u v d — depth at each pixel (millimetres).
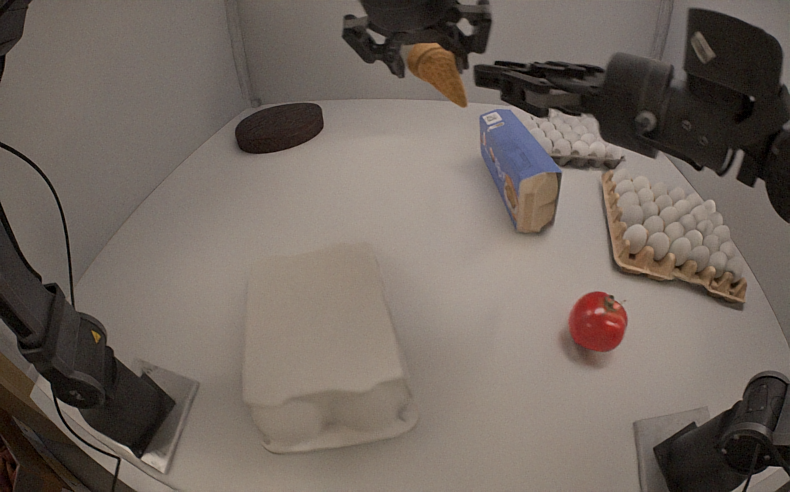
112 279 443
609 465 256
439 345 382
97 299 407
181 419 283
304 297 302
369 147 748
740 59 103
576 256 486
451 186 625
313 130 788
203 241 517
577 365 352
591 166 702
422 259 486
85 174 436
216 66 816
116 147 513
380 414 243
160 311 403
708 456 176
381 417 245
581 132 737
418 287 447
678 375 320
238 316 406
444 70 306
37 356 130
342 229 536
